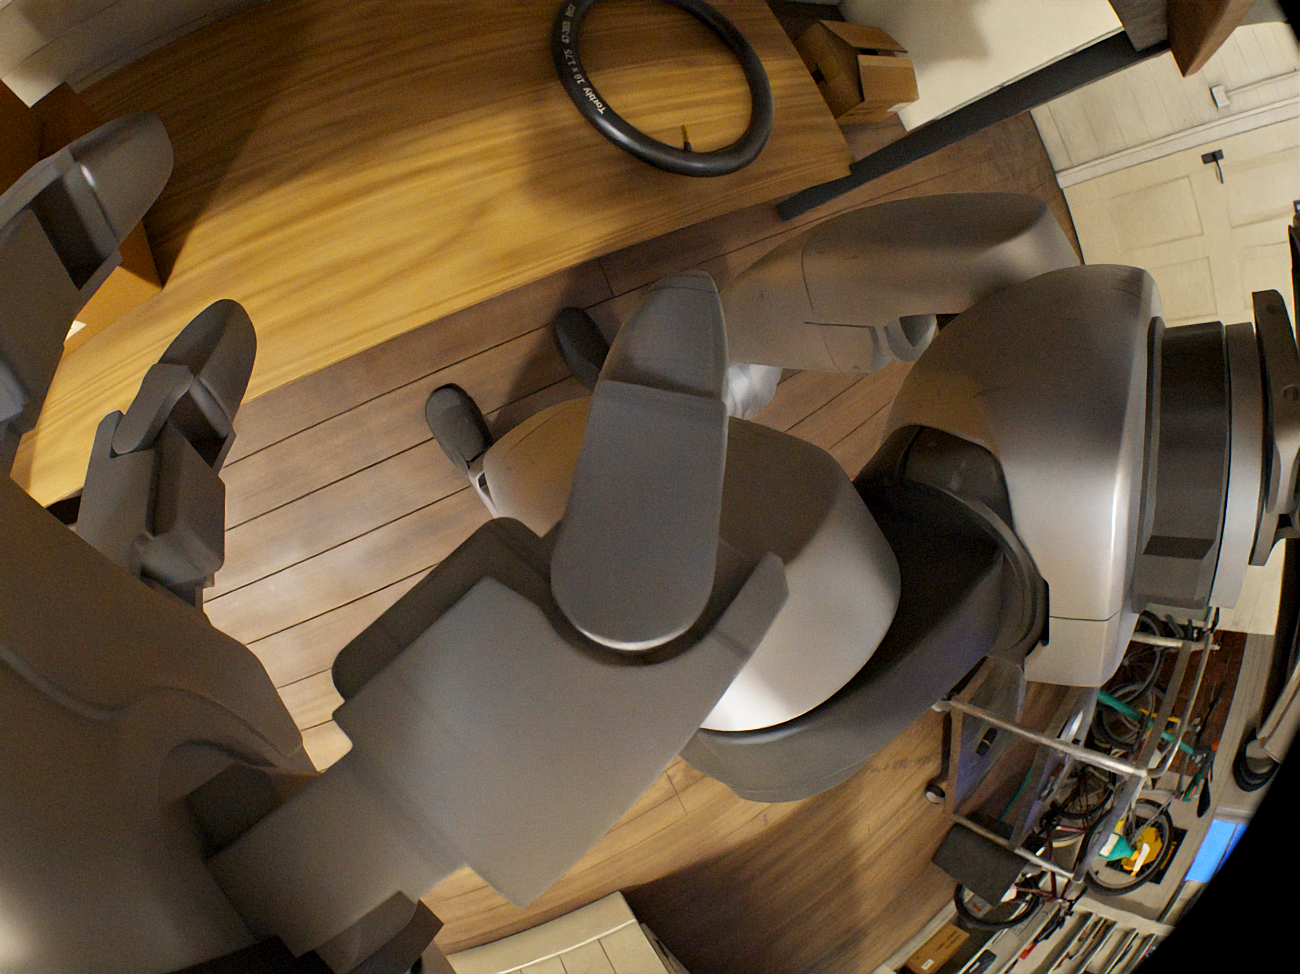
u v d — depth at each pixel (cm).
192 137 49.7
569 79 59.6
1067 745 53.4
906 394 15.4
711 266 91.1
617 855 80.7
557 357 82.8
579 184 61.8
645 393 5.4
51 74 39.9
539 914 75.4
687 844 84.9
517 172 59.9
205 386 10.7
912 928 120.9
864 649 10.1
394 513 75.1
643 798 82.8
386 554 74.4
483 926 72.0
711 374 5.6
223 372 11.3
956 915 123.4
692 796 85.6
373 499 74.4
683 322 6.3
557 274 83.5
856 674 10.1
